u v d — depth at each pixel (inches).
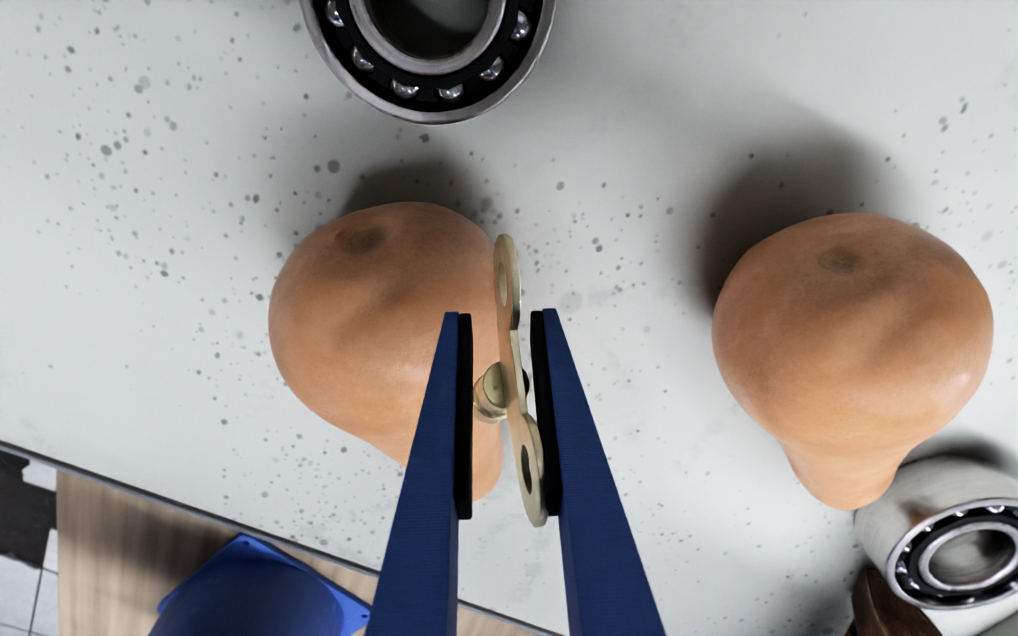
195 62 6.37
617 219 7.09
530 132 6.63
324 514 9.54
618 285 7.50
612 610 2.31
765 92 6.37
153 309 7.82
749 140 6.62
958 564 8.88
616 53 6.23
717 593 10.21
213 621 15.01
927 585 8.65
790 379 5.42
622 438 8.66
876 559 8.75
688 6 6.01
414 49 6.00
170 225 7.26
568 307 7.66
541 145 6.70
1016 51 6.12
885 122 6.49
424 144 6.72
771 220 7.05
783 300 5.50
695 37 6.14
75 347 8.13
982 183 6.78
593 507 2.64
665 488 9.10
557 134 6.64
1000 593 8.70
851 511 9.23
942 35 6.07
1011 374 7.98
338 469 9.07
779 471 8.88
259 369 8.24
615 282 7.48
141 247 7.41
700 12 6.03
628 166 6.79
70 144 6.82
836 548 9.62
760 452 8.72
